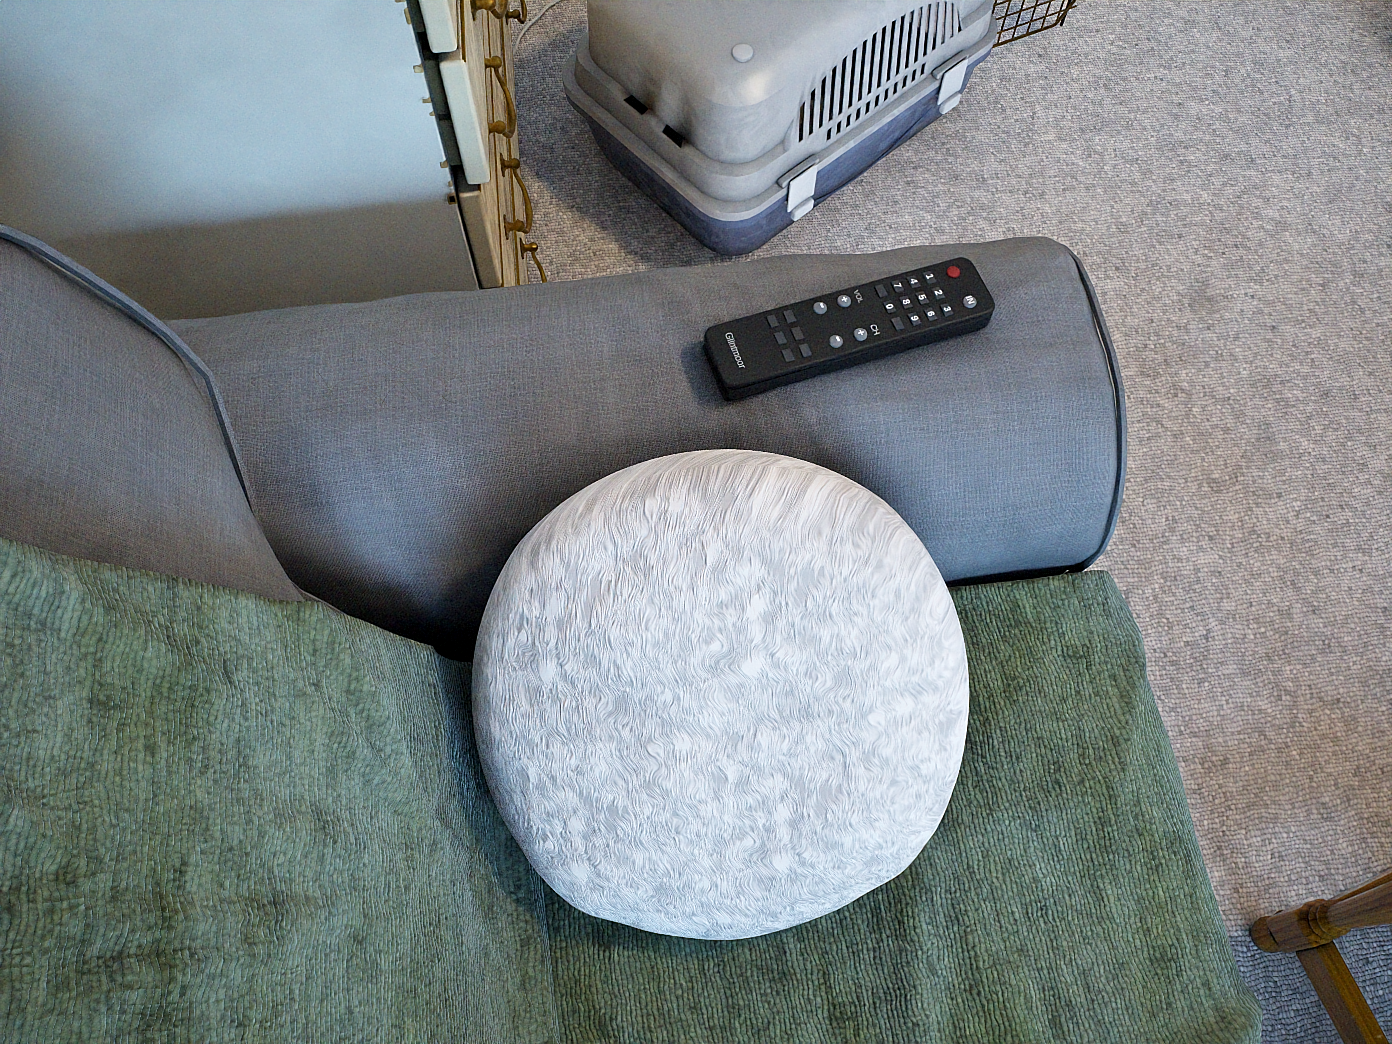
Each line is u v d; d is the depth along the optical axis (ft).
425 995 1.873
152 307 3.040
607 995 2.241
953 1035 2.208
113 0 2.191
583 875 2.123
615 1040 2.206
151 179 2.629
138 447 1.773
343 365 2.353
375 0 2.280
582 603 2.041
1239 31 5.557
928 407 2.335
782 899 2.134
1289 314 4.820
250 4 2.247
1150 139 5.235
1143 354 4.722
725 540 2.022
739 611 2.020
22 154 2.504
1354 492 4.455
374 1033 1.733
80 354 1.737
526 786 2.105
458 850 2.120
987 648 2.559
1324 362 4.717
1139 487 4.456
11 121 2.417
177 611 1.640
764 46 4.105
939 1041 2.199
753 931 2.185
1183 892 2.344
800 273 2.490
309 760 1.785
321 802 1.782
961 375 2.358
